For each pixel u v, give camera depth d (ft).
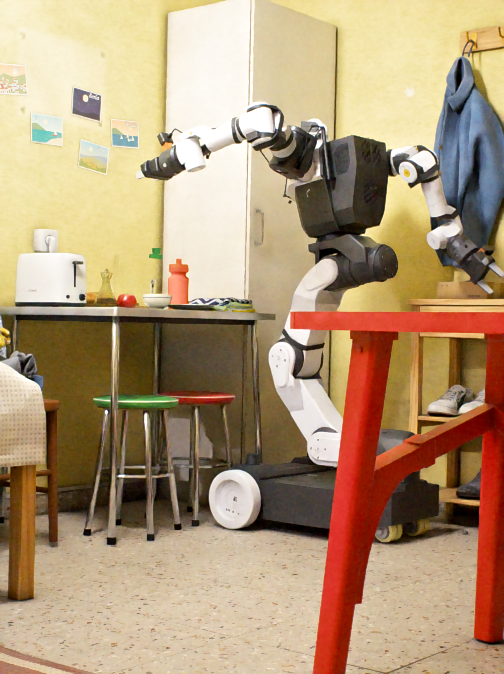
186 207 14.892
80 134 14.061
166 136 12.597
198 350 14.745
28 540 9.430
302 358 13.226
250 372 14.305
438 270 14.606
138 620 8.850
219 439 14.511
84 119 14.106
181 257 14.942
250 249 14.253
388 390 15.063
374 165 12.893
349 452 7.345
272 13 14.486
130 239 14.756
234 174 14.386
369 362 7.270
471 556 11.664
